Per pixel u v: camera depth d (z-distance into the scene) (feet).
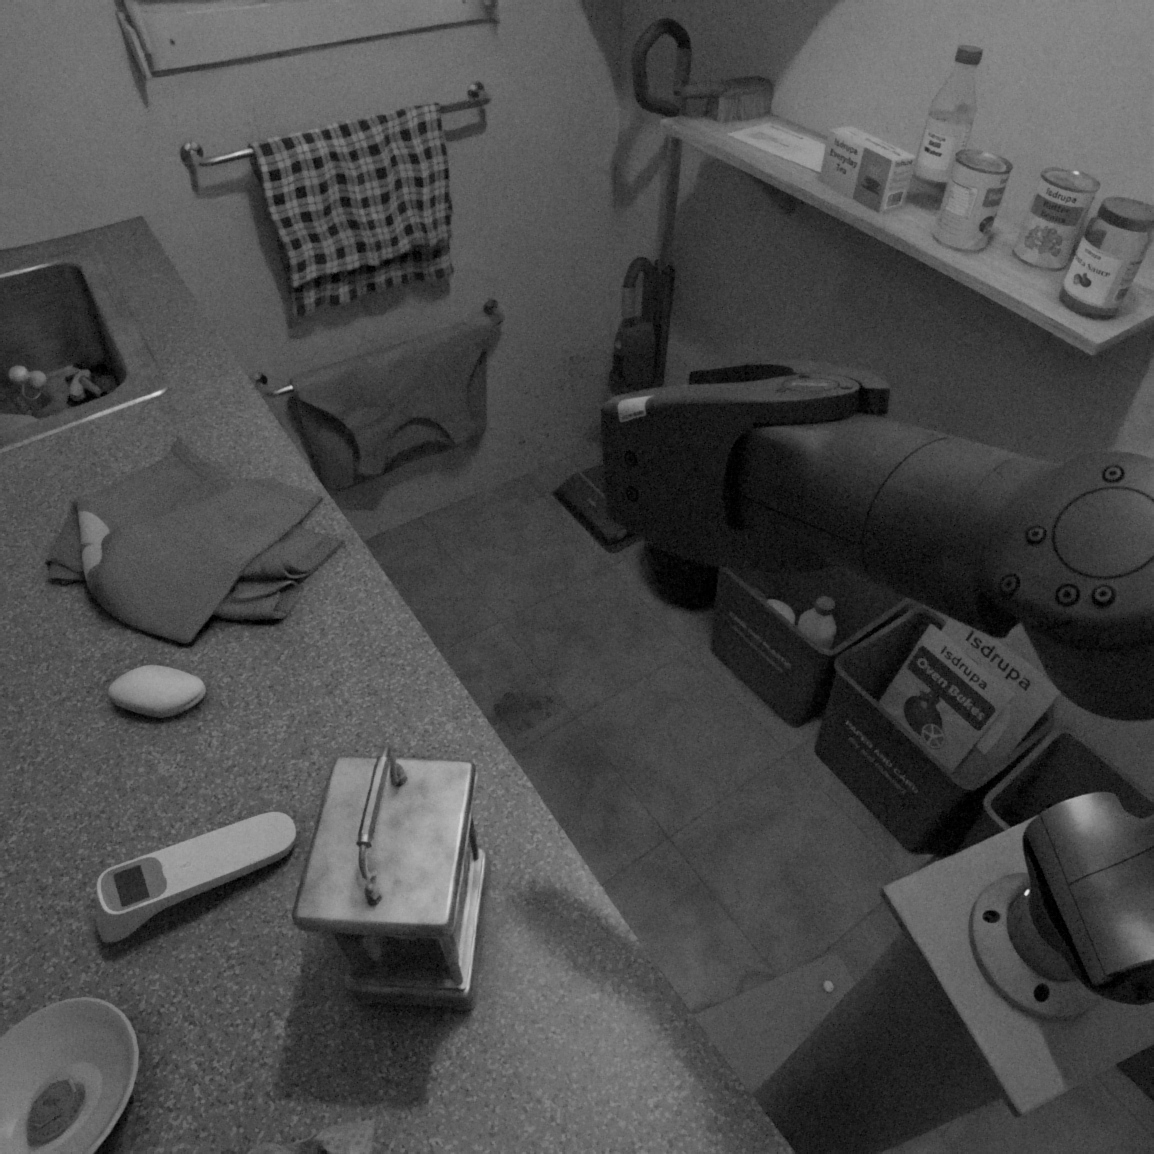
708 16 4.706
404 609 2.464
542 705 5.786
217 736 2.144
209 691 2.240
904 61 3.828
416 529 6.978
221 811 2.000
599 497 7.046
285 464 2.910
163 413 3.098
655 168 5.702
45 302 4.022
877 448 1.026
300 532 2.656
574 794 5.322
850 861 5.074
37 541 2.612
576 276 6.478
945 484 0.935
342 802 1.492
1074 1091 4.189
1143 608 0.726
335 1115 1.560
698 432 1.168
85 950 1.748
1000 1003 1.793
